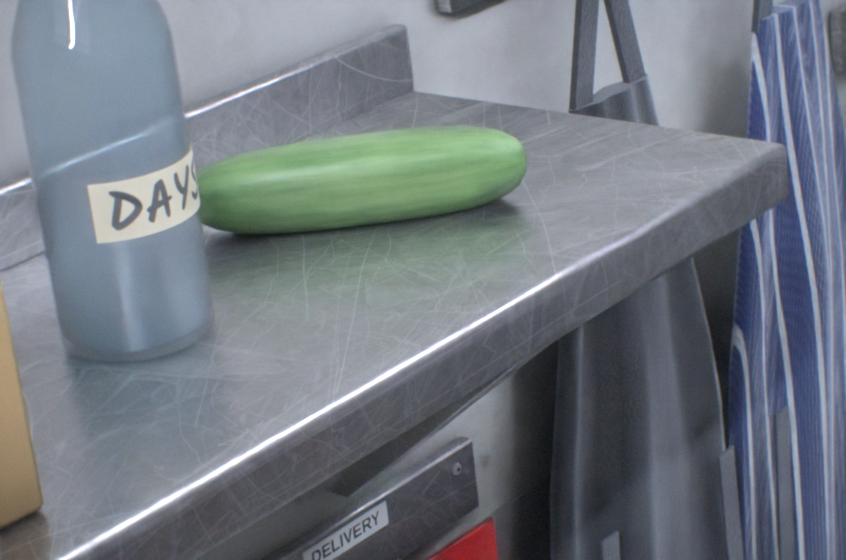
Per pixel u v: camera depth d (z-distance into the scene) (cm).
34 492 78.5
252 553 123.4
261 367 89.5
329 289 97.1
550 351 142.9
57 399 88.7
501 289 94.7
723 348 160.0
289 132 117.9
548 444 144.5
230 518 81.7
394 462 121.7
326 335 92.0
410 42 126.8
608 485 138.9
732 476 148.6
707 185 104.6
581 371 135.8
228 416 85.2
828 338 155.7
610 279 98.8
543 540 145.7
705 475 148.3
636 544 140.6
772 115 148.9
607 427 137.8
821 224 152.8
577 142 113.0
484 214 104.2
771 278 152.1
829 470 159.0
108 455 83.1
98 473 81.6
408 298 95.0
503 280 95.7
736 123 156.3
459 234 101.9
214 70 114.8
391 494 130.3
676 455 144.9
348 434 86.2
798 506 158.3
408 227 103.6
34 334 95.8
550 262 97.1
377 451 122.0
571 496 137.0
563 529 137.5
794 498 158.0
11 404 77.0
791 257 152.3
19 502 78.0
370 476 123.2
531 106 136.9
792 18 148.3
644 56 145.8
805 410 155.9
